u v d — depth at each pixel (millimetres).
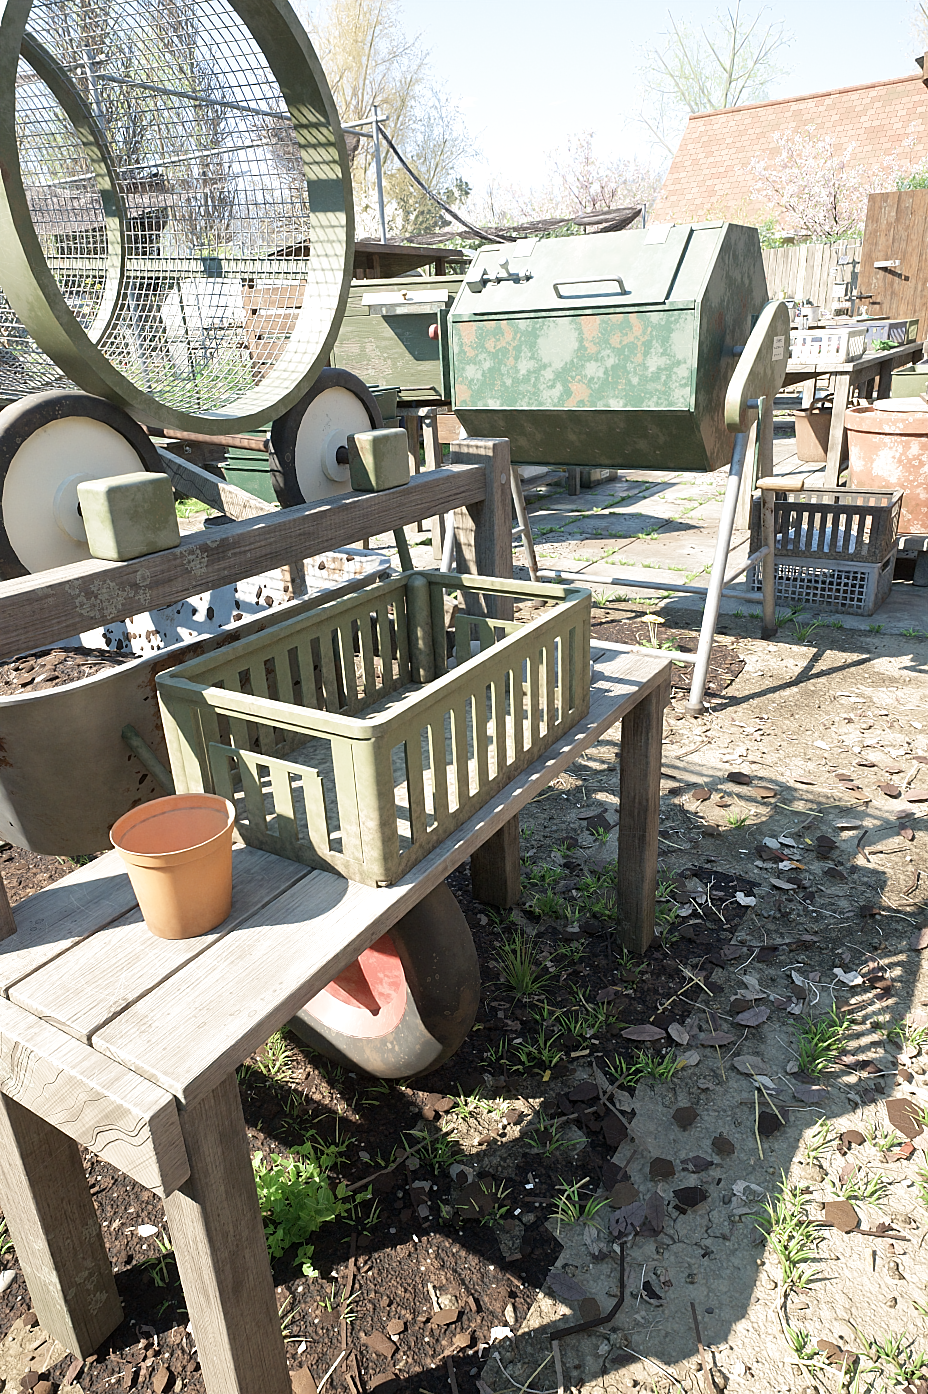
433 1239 951
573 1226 961
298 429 1002
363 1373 827
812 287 15582
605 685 1131
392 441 1024
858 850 1585
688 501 4654
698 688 2147
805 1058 1141
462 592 1291
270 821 837
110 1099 558
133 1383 837
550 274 2117
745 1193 988
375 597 1058
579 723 1027
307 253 5594
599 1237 950
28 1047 601
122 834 694
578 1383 820
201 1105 578
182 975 651
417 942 980
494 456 1189
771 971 1320
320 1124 1084
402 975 1054
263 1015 609
